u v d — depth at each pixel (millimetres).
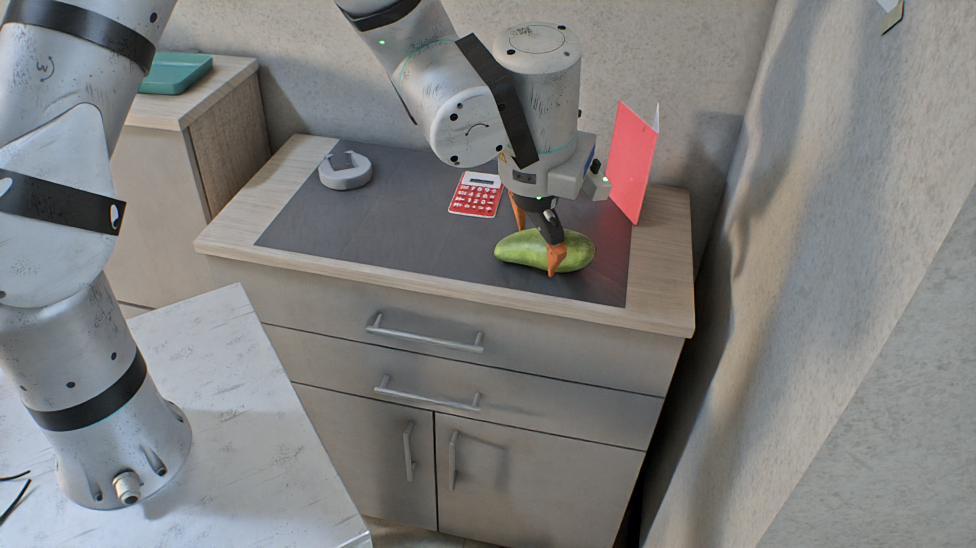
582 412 1069
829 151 632
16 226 396
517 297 922
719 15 976
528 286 940
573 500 1242
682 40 1013
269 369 819
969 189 366
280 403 779
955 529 573
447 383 1091
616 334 944
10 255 400
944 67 413
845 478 554
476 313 973
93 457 618
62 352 534
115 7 404
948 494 543
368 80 1171
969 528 569
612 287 947
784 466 613
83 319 539
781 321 706
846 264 547
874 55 542
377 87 1176
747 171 990
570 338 967
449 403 1067
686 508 1008
